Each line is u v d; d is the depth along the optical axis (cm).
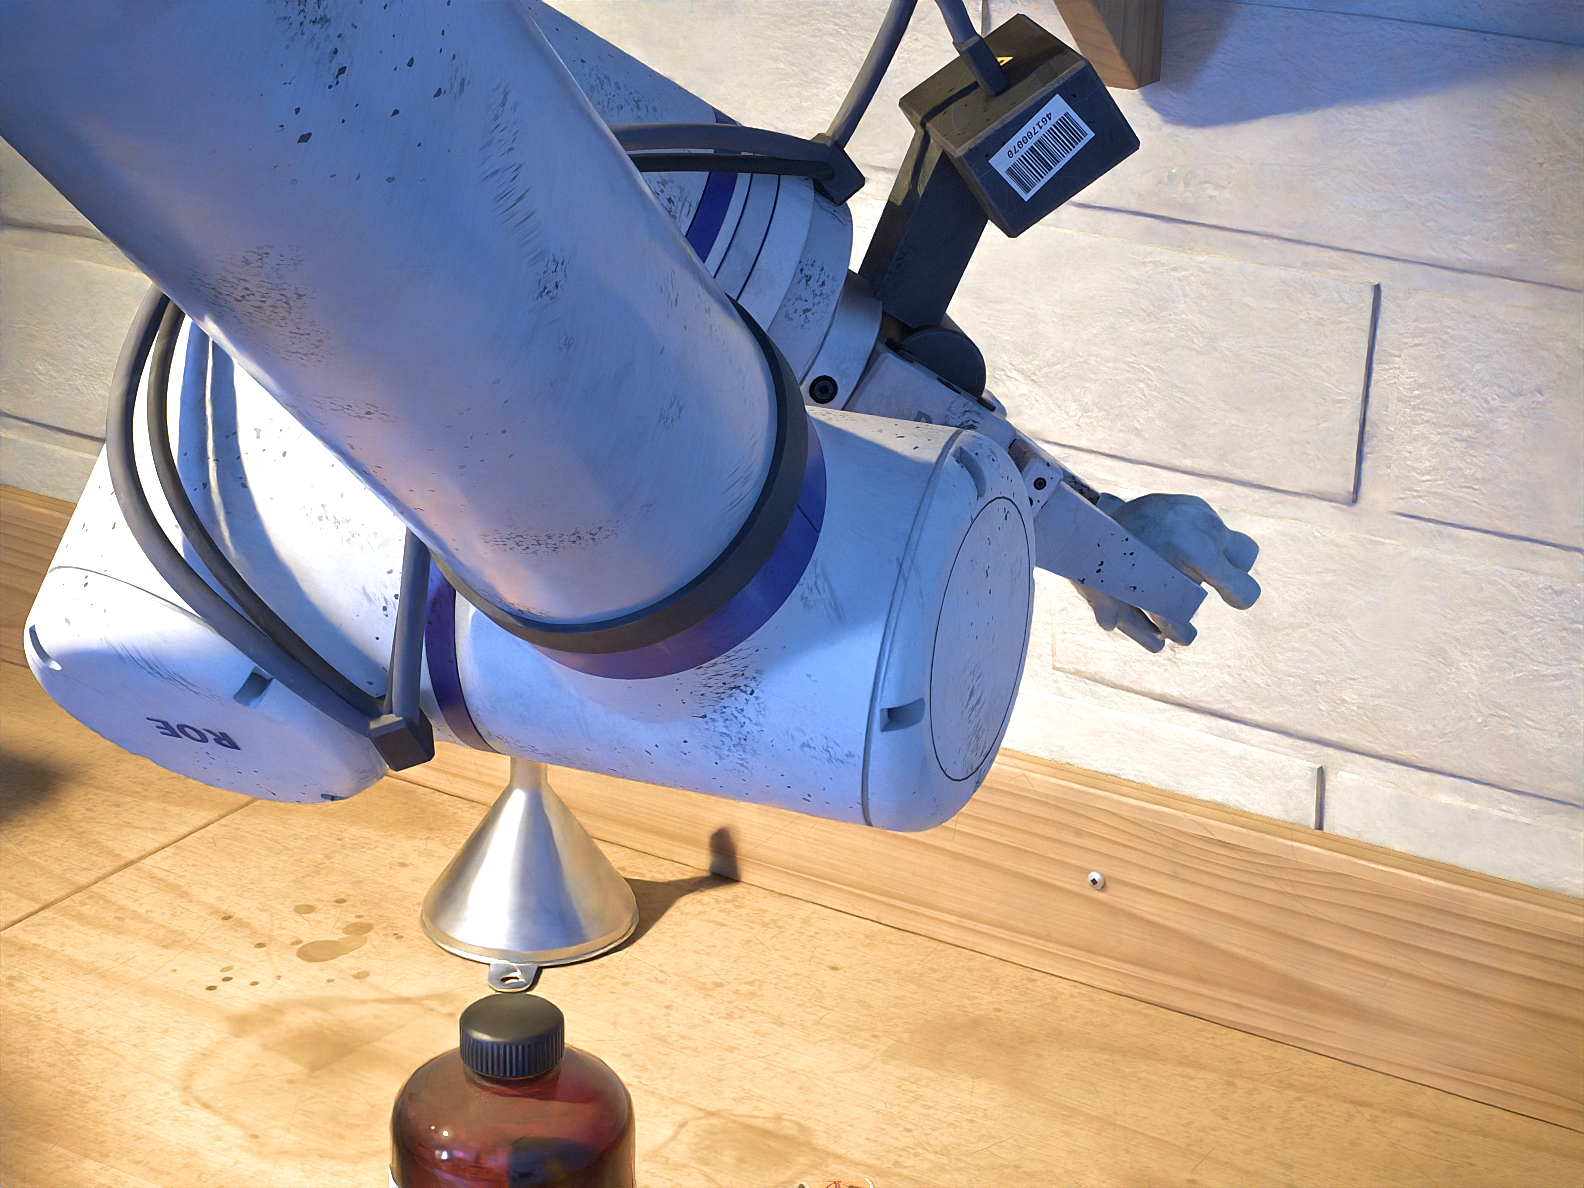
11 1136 126.1
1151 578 99.7
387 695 81.6
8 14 50.1
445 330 61.2
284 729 83.2
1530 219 121.2
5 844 150.1
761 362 73.4
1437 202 122.9
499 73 58.7
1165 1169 125.6
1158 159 128.6
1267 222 126.9
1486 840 129.5
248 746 85.3
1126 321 131.5
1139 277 130.6
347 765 84.6
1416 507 126.9
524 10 61.3
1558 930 126.6
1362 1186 124.7
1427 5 121.3
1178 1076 132.3
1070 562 98.5
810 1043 134.3
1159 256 129.8
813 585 77.0
